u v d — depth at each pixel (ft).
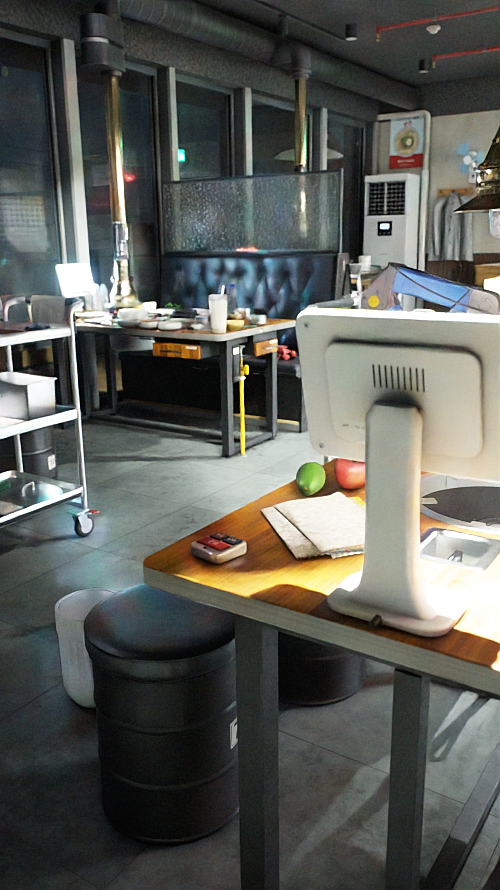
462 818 5.065
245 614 3.502
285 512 4.381
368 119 27.581
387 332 2.978
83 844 5.121
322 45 21.412
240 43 18.168
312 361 3.239
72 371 9.846
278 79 22.444
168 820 5.054
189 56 19.036
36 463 11.365
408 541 3.086
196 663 4.757
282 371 15.537
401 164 28.211
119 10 14.745
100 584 8.989
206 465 13.631
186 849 5.064
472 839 4.939
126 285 15.982
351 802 5.457
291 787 5.617
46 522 11.005
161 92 18.787
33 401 9.595
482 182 4.152
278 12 17.979
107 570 9.367
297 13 18.305
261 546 4.025
